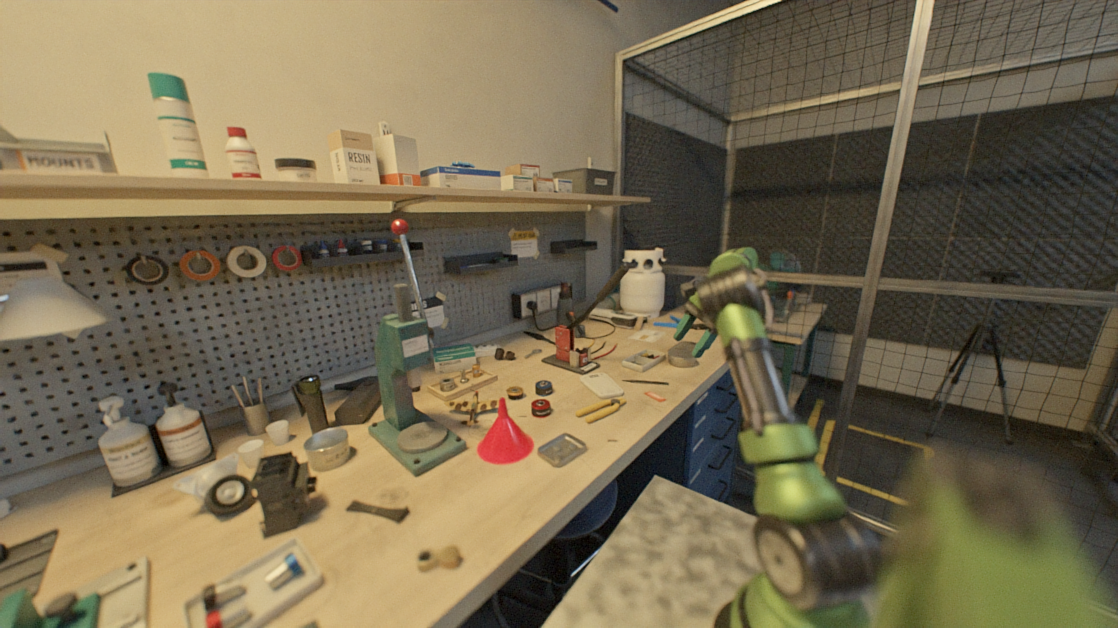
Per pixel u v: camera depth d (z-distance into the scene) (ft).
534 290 4.988
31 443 2.124
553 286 5.245
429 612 1.410
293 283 2.993
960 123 6.902
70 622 1.307
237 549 1.722
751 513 5.477
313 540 1.760
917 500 0.450
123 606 1.417
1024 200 6.591
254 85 2.674
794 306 7.408
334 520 1.880
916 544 0.424
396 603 1.448
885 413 8.028
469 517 1.869
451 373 3.721
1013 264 6.852
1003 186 6.719
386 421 2.699
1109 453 5.881
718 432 4.367
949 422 7.582
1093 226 6.131
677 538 2.121
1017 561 0.327
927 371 8.055
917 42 3.550
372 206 3.435
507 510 1.906
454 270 3.911
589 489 2.092
